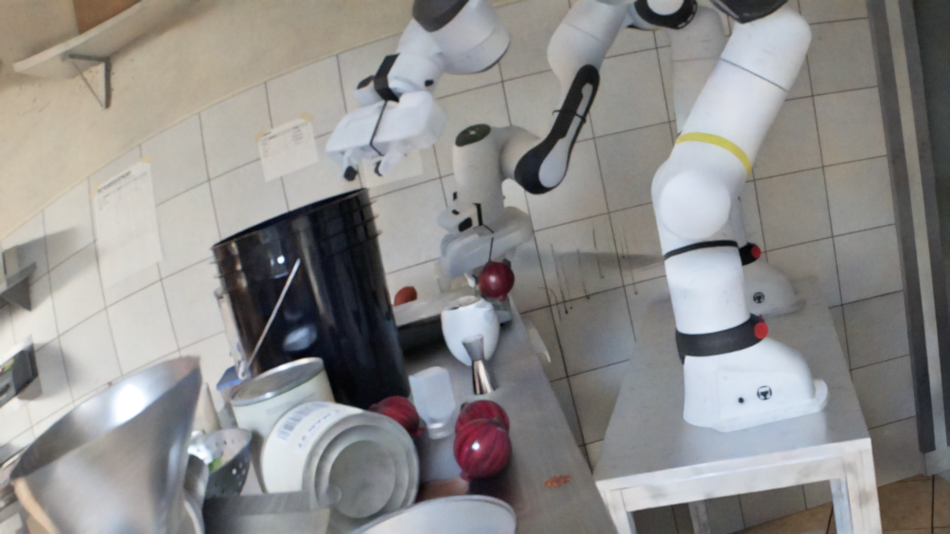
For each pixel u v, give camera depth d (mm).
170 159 1821
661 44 2194
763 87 1197
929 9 2670
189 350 2048
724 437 1357
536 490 1104
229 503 799
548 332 2402
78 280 1816
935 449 2942
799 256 2563
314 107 1940
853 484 1311
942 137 2867
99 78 1571
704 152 1202
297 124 1939
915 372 2808
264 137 1916
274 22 1792
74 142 1630
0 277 1531
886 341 2763
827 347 1645
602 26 1564
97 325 1897
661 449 1354
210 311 2035
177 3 1513
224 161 1896
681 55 1651
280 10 1783
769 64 1183
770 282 1861
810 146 2443
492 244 1723
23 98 1479
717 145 1203
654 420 1460
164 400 536
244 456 1100
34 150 1560
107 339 1927
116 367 1969
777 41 1173
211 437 1195
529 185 1604
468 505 910
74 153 1646
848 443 1282
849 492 1316
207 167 1881
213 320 2048
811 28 2304
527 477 1143
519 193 2229
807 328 1761
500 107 2121
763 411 1395
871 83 2425
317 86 1919
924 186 2575
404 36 1166
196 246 1952
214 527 781
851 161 2500
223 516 801
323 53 1890
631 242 2384
